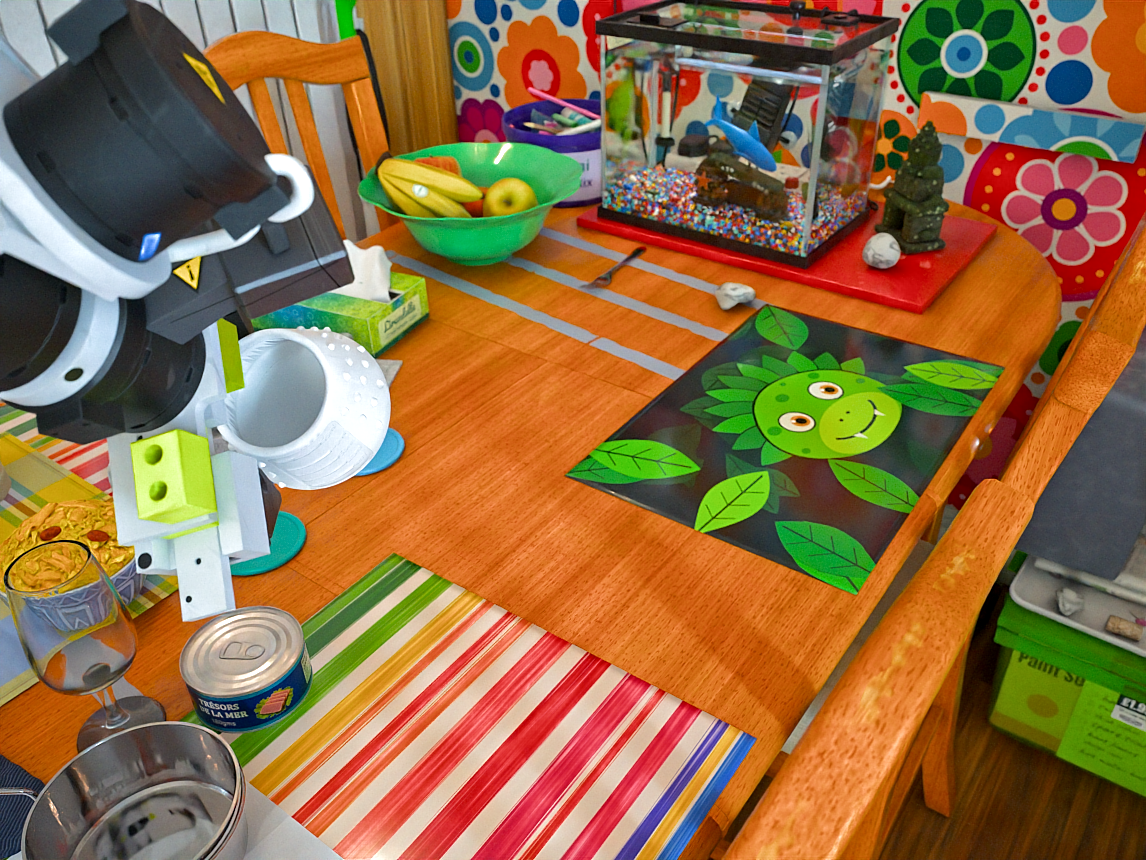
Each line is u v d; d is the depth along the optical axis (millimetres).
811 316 1164
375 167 1320
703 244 1317
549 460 932
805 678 701
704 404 1007
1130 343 632
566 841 596
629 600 771
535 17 1886
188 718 682
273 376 507
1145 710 1359
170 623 761
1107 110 1379
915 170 1239
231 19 1783
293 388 508
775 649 724
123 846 599
